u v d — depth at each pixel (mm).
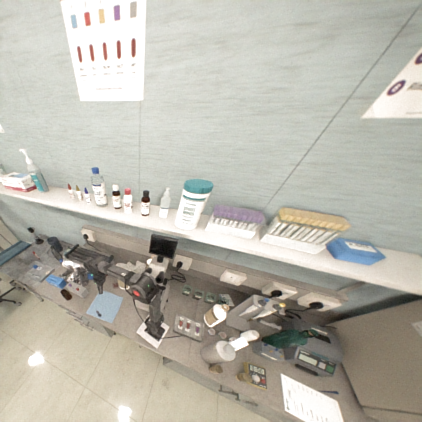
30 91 605
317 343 605
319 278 673
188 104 449
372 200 436
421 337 478
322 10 286
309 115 376
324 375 608
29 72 558
